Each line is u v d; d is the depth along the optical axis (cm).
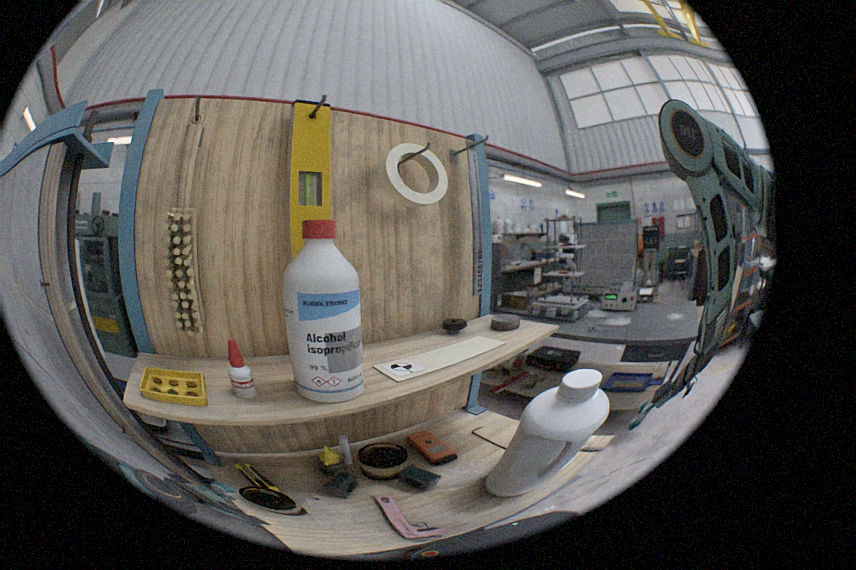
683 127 12.4
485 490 18.3
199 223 34.4
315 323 24.7
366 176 47.7
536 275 430.2
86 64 112.9
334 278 25.6
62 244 14.4
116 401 12.1
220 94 281.6
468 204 58.9
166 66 234.9
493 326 48.5
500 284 479.6
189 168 29.7
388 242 48.9
